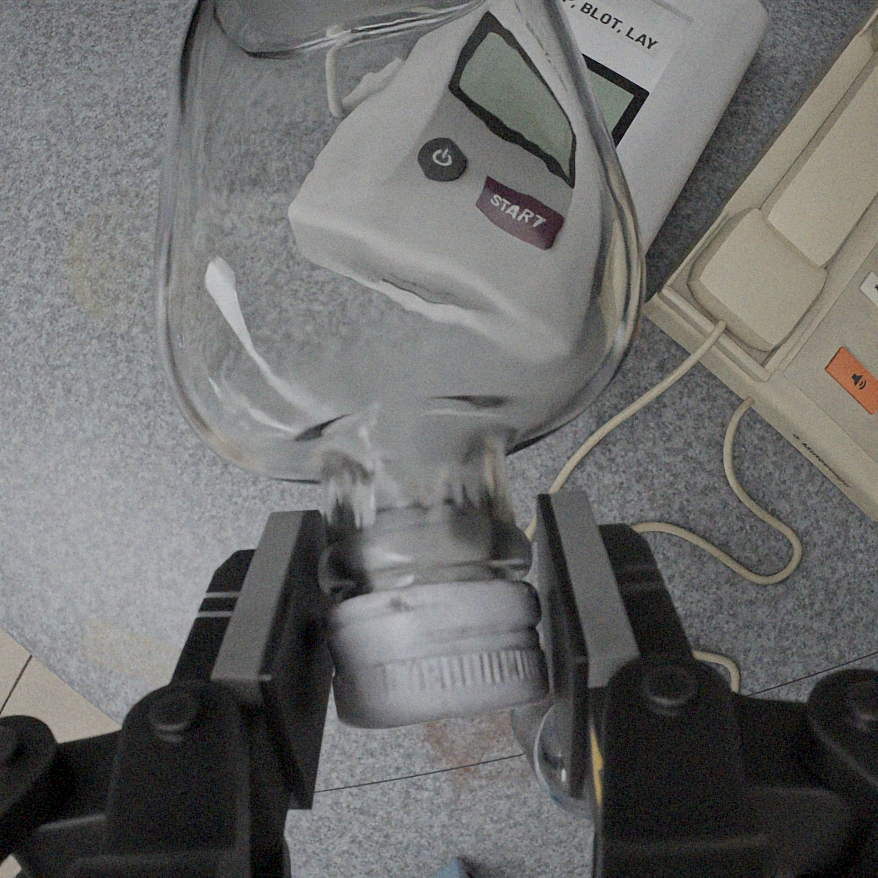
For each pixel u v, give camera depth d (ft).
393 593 0.297
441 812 1.012
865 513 1.065
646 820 0.181
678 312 0.996
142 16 1.091
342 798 1.007
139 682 1.007
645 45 0.864
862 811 0.182
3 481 1.020
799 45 1.144
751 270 0.900
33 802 0.199
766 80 1.133
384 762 1.015
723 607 1.055
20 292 1.044
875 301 0.968
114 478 1.029
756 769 0.209
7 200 1.055
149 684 1.007
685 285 1.001
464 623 0.292
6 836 0.187
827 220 0.868
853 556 1.071
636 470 1.065
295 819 1.001
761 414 1.065
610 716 0.217
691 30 0.872
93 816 0.208
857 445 0.996
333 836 1.001
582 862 1.014
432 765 1.017
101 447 1.032
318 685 0.318
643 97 0.860
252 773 0.231
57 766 0.212
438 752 1.019
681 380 1.079
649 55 0.863
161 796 0.197
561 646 0.283
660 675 0.223
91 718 3.833
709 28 0.875
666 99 0.861
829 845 0.204
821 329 0.987
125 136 1.072
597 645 0.251
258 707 0.253
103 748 0.235
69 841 0.207
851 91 0.869
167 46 1.088
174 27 1.091
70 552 1.017
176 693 0.231
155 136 1.074
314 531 0.341
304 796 0.276
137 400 1.040
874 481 0.998
